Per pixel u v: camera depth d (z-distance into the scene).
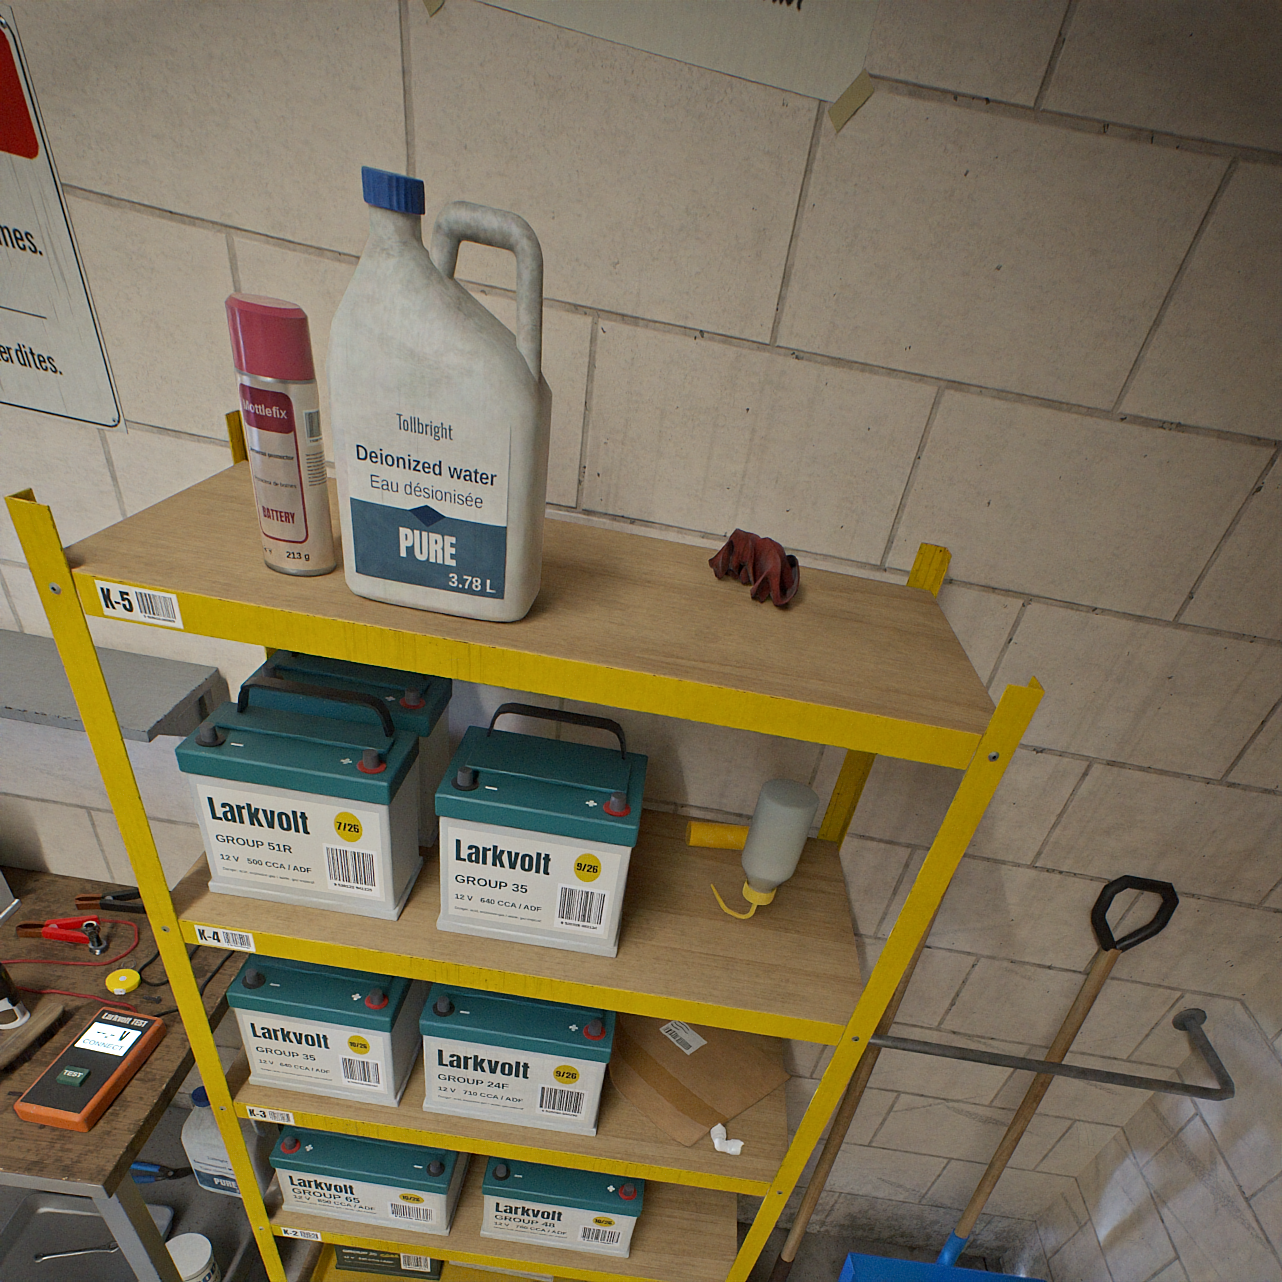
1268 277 0.883
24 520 0.701
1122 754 1.248
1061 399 0.960
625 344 0.954
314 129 0.859
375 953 1.018
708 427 1.003
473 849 0.973
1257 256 0.873
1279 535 1.039
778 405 0.982
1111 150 0.829
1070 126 0.820
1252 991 1.538
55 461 1.084
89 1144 1.166
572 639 0.782
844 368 0.954
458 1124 1.284
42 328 0.989
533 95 0.830
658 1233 1.606
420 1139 1.281
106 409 1.038
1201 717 1.201
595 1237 1.521
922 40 0.791
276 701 1.042
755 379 0.967
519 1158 1.296
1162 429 0.973
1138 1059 1.694
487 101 0.835
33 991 1.338
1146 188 0.845
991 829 1.354
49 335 0.993
